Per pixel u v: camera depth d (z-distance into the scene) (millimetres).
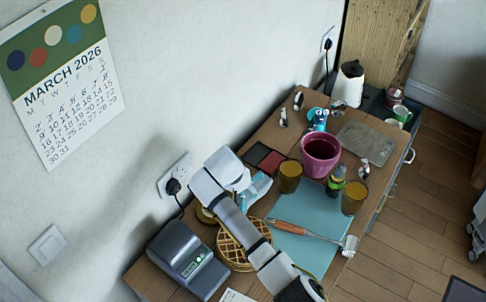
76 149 784
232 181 958
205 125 1223
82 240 923
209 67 1097
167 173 1132
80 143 779
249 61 1287
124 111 869
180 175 1200
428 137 2766
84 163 824
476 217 1963
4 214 668
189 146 1194
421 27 2491
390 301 1936
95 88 752
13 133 623
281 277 801
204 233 1230
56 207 797
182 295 1087
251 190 1086
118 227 1042
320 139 1381
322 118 1462
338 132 1535
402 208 2345
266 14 1243
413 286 1987
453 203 2360
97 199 914
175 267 1057
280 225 1223
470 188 2439
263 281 813
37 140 673
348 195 1197
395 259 2108
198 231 1235
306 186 1357
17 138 635
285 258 830
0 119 586
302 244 1204
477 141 2743
